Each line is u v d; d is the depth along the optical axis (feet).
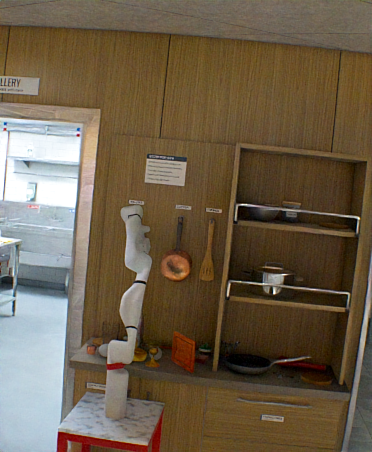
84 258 11.370
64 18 10.369
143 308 11.303
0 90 11.288
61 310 26.098
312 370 10.673
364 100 10.757
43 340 21.444
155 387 9.932
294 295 10.608
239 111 10.961
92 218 11.324
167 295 11.248
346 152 10.852
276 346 11.146
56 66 11.180
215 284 11.159
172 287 11.229
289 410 9.773
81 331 11.477
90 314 11.458
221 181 11.018
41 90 11.235
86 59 11.124
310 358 11.110
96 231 11.335
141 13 9.626
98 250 11.357
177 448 9.978
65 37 11.127
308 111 10.857
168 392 9.919
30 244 27.772
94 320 11.460
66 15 10.134
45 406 15.597
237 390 9.821
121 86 11.106
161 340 11.318
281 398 9.770
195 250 11.146
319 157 10.304
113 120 11.162
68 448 11.678
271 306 11.102
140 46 11.024
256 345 11.176
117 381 8.687
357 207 10.207
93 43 11.092
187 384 9.883
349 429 11.163
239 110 10.960
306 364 10.758
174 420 9.946
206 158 11.012
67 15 10.129
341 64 10.745
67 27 11.092
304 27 9.444
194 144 11.012
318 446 9.777
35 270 30.154
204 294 11.189
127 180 11.159
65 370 11.954
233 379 9.835
